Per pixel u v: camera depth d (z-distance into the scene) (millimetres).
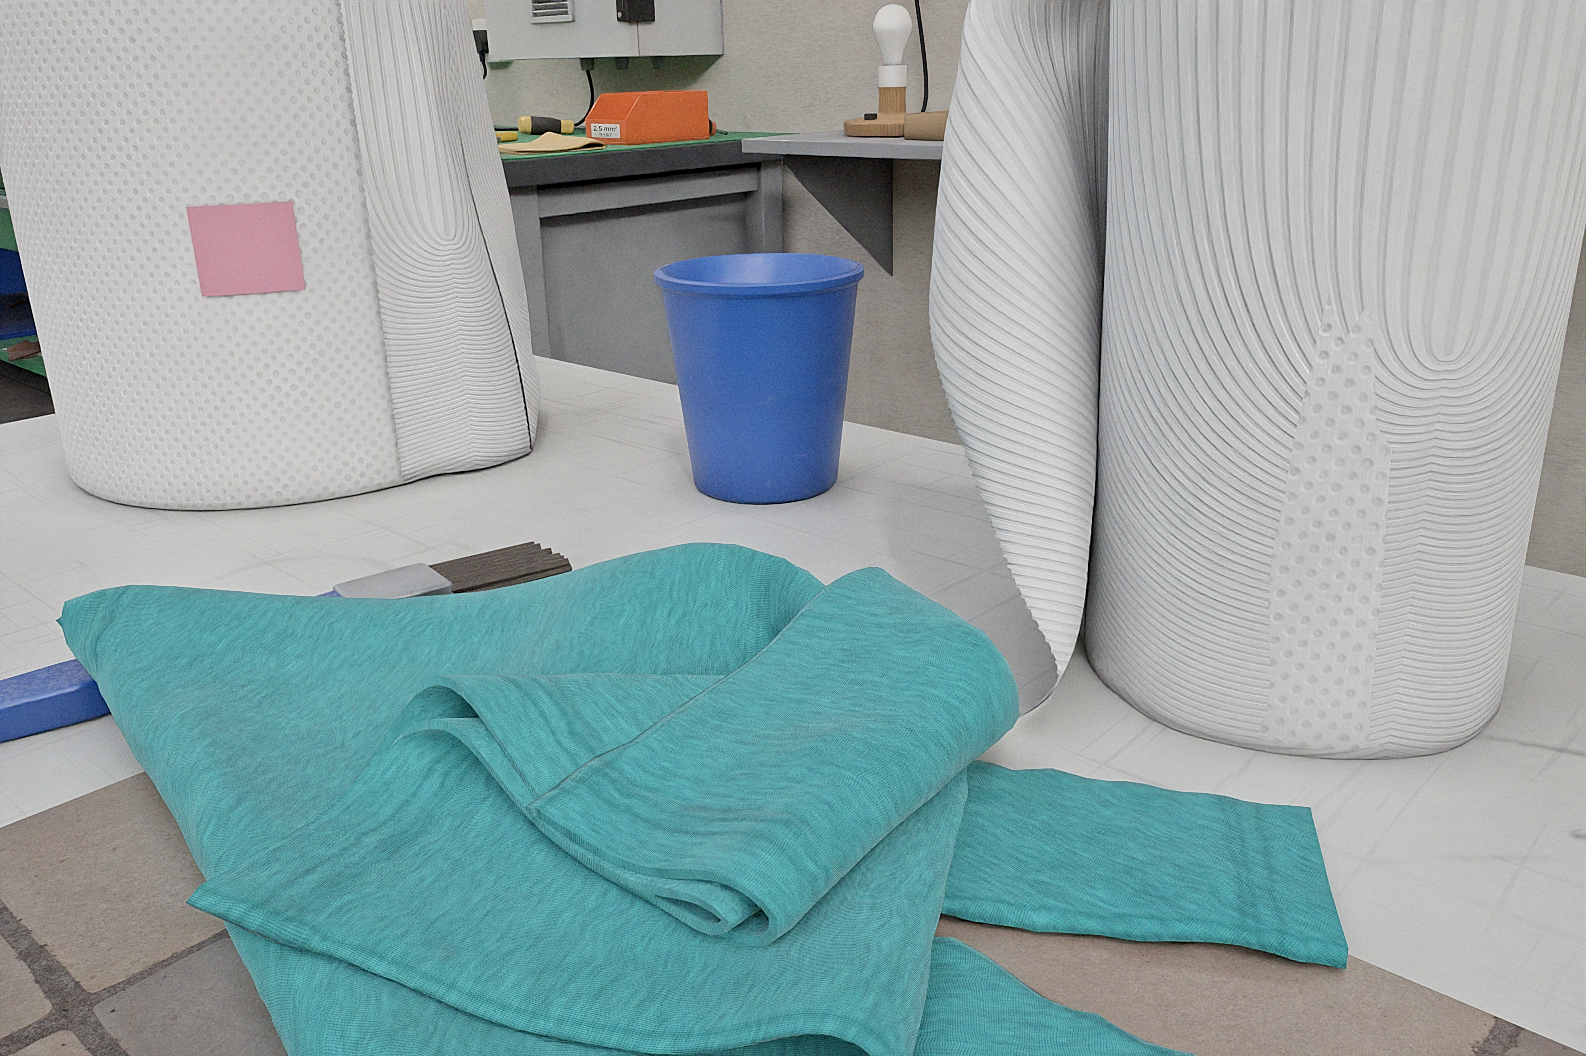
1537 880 283
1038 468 347
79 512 544
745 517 519
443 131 542
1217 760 334
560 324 2003
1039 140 355
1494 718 351
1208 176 301
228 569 478
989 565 464
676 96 2048
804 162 1964
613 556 481
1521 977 254
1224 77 292
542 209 1892
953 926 271
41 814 320
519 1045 227
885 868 258
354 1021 224
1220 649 333
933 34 2005
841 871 250
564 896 262
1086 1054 229
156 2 473
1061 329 353
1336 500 310
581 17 2212
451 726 287
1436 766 328
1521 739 340
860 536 495
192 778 288
